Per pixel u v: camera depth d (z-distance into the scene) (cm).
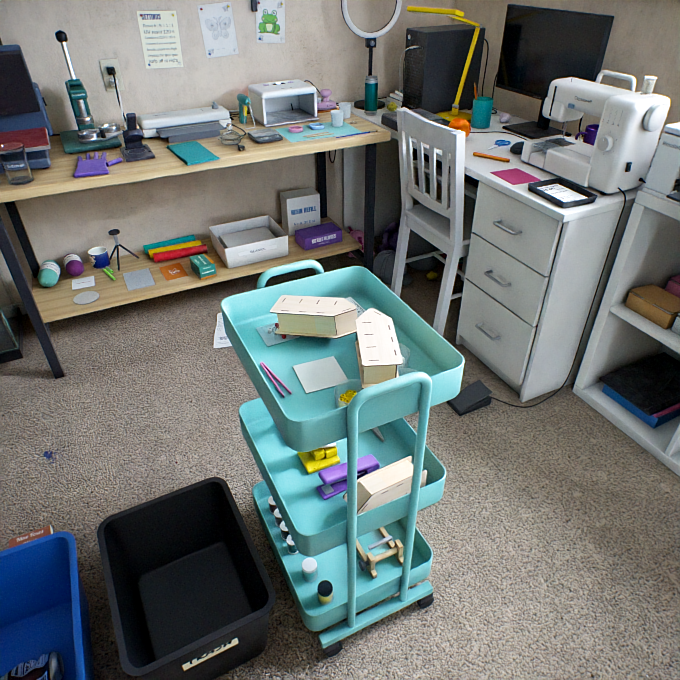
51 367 208.7
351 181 285.9
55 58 204.7
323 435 87.0
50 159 191.1
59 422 192.8
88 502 165.0
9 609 132.7
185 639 131.8
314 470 121.5
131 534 137.3
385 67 264.1
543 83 205.4
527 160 186.6
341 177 285.7
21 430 189.8
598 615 136.0
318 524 111.4
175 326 240.6
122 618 114.8
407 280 267.3
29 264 232.9
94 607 138.8
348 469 92.4
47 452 181.3
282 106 238.6
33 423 192.5
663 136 146.6
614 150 156.0
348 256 292.8
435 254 249.4
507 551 150.5
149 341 231.7
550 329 181.6
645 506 162.0
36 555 128.7
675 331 164.8
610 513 160.1
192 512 143.5
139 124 214.2
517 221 172.9
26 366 218.7
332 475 114.4
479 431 187.4
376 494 107.8
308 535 101.2
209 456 179.4
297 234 257.8
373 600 127.0
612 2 191.0
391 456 126.0
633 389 187.8
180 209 256.8
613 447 180.9
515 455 178.5
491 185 177.6
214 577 144.7
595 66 183.9
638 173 162.5
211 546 152.0
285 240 246.4
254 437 131.2
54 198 230.3
